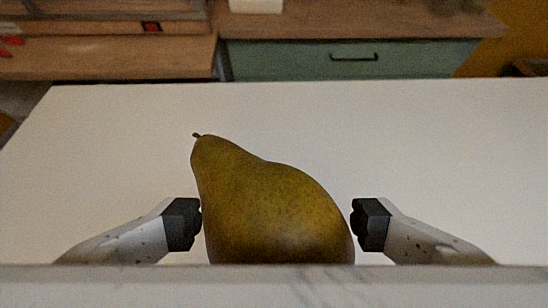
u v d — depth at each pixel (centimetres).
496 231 35.3
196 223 9.2
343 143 44.7
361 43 68.2
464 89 54.4
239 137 45.2
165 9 64.0
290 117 48.4
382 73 78.8
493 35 63.4
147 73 56.1
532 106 51.4
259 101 51.1
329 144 44.5
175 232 8.1
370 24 61.5
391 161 42.4
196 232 9.3
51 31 62.5
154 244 7.7
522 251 33.6
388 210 8.2
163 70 55.5
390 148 44.1
